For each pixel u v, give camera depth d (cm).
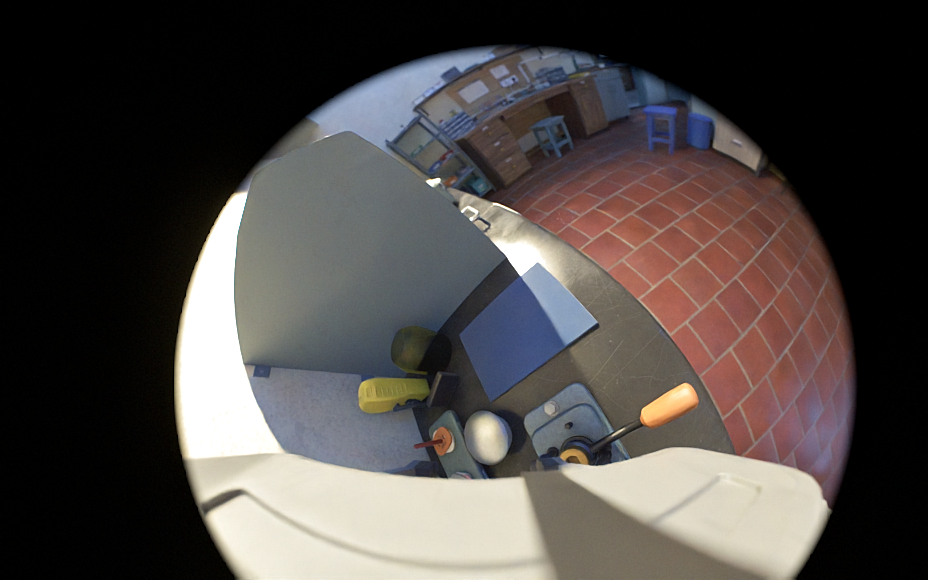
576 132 81.0
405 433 30.7
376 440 25.0
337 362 22.8
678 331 69.0
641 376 15.7
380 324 23.3
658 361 14.9
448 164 107.1
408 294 22.1
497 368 23.9
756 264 35.3
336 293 14.8
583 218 94.5
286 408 13.9
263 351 10.7
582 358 18.9
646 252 75.2
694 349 64.6
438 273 21.9
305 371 18.8
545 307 21.0
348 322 19.2
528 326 22.0
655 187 63.5
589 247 93.2
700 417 12.3
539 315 21.3
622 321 16.8
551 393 20.5
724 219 40.9
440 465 29.8
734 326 50.9
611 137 70.0
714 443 11.1
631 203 75.6
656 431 14.6
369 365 28.4
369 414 26.5
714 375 58.4
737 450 47.4
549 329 20.6
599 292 18.1
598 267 18.2
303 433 15.0
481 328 25.8
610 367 17.4
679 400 8.9
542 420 19.8
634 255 79.2
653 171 60.3
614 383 17.1
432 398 25.1
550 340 20.5
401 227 13.7
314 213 6.1
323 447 16.8
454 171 118.2
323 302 14.3
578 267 19.3
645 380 15.5
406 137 57.1
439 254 19.4
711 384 59.2
